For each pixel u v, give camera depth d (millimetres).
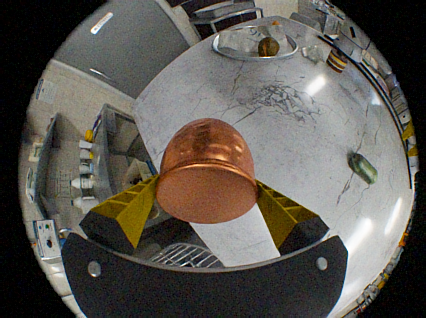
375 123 120
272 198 77
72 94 291
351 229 164
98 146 573
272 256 243
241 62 298
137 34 353
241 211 102
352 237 156
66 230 159
